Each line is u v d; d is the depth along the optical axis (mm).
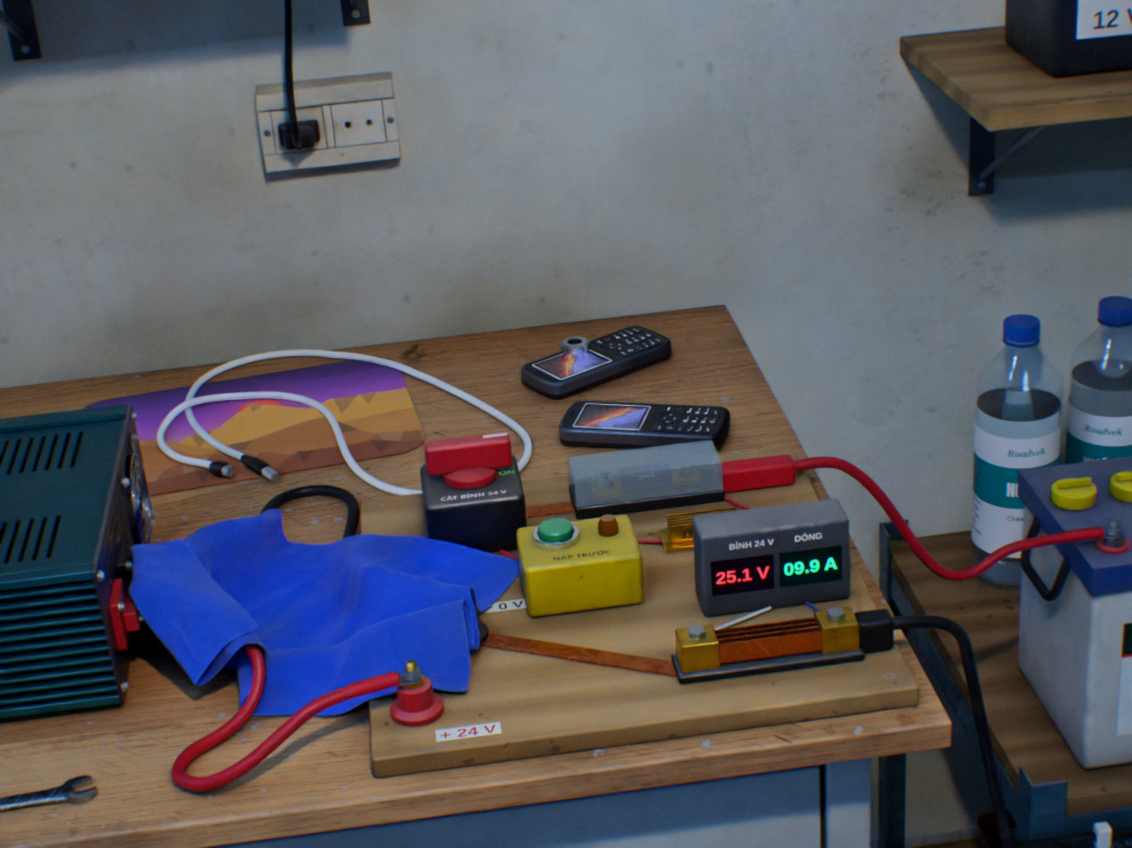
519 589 1282
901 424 1844
